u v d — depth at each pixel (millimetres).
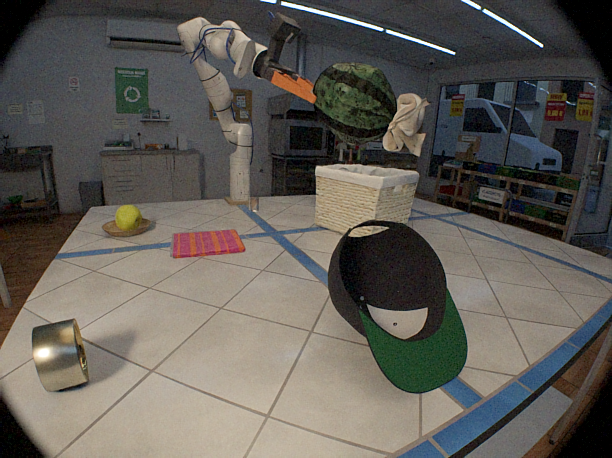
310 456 288
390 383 389
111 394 340
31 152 3108
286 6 3279
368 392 373
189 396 352
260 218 1122
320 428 321
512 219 4675
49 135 3446
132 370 382
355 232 933
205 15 3566
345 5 3164
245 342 457
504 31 3295
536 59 4037
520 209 4233
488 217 4706
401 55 5040
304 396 364
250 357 426
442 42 4097
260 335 475
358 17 3434
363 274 555
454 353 412
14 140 3255
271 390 371
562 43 3167
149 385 361
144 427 303
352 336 483
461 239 995
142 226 953
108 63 3519
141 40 3532
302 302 575
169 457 274
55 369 300
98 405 321
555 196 4160
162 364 399
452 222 1202
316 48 4713
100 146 3773
